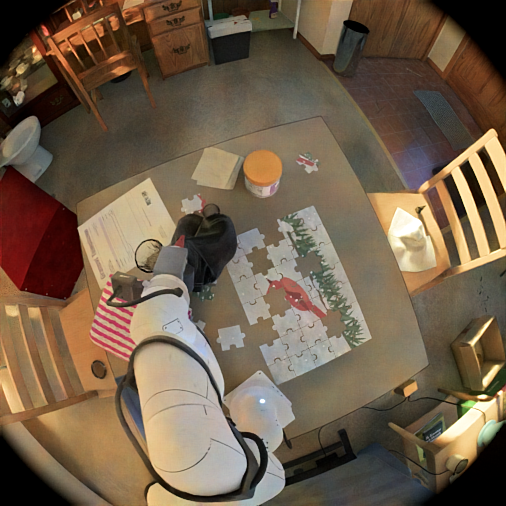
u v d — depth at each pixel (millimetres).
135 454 1192
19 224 978
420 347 671
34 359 673
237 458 180
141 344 277
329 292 713
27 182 1031
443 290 1406
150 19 1197
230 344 684
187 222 691
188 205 772
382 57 1905
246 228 758
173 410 201
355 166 1595
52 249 1057
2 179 1048
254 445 245
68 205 1557
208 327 697
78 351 919
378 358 669
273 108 1703
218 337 691
